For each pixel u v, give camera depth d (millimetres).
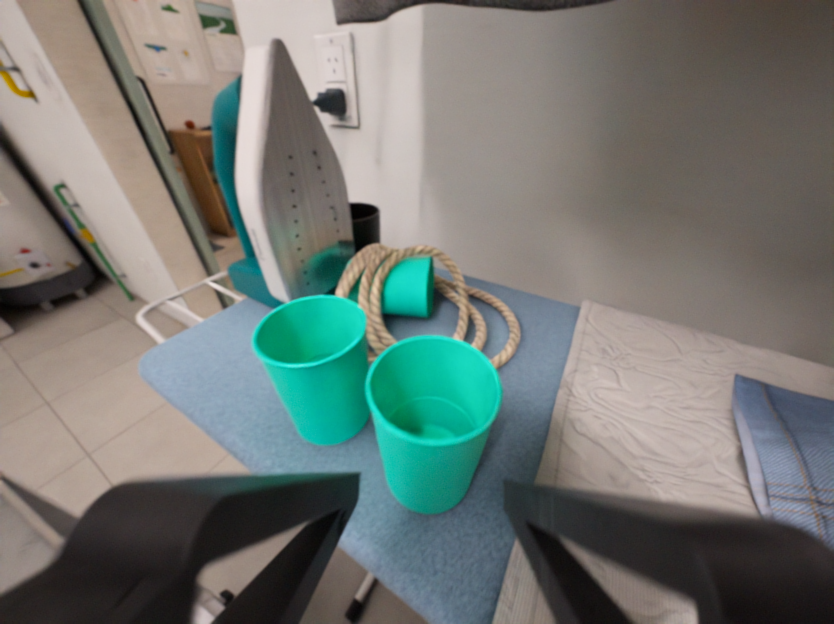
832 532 171
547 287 477
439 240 536
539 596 158
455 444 134
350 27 429
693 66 287
